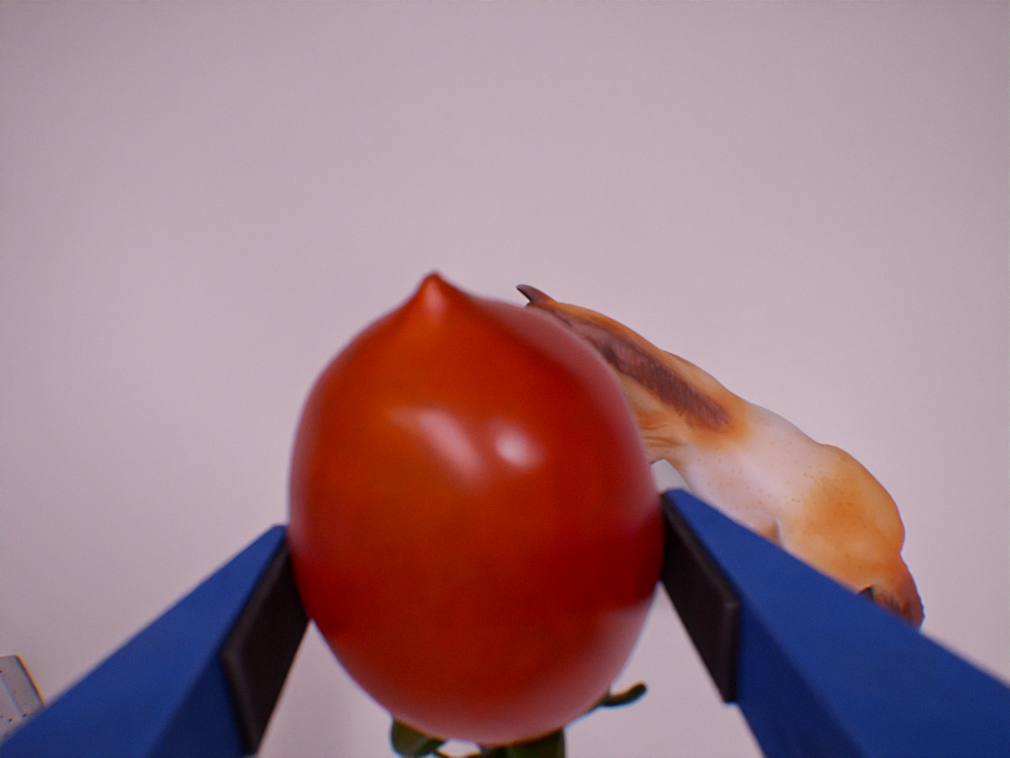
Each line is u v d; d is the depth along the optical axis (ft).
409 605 0.241
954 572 1.164
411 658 0.248
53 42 1.484
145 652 0.231
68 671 1.094
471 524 0.233
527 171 1.395
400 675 0.253
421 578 0.237
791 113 1.450
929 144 1.433
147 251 1.328
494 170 1.394
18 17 1.506
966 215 1.381
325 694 1.092
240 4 1.521
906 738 0.171
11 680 1.046
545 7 1.528
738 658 0.252
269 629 0.271
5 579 1.136
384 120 1.428
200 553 1.156
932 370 1.276
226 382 1.249
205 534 1.165
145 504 1.179
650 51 1.494
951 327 1.304
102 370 1.252
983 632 1.134
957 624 1.137
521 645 0.245
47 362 1.255
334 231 1.346
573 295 1.312
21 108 1.429
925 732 0.172
